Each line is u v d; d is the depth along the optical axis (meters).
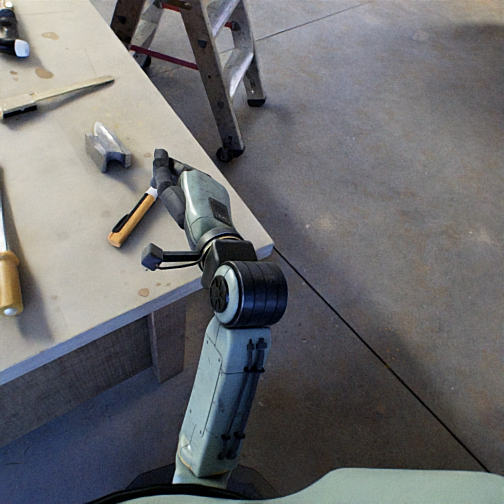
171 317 1.048
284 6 2.858
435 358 1.619
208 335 0.507
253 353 0.479
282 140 2.147
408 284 1.784
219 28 1.657
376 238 1.893
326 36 2.733
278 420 1.413
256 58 2.040
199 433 0.515
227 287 0.449
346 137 2.231
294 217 1.889
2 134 0.776
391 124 2.345
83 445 1.291
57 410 1.194
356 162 2.139
